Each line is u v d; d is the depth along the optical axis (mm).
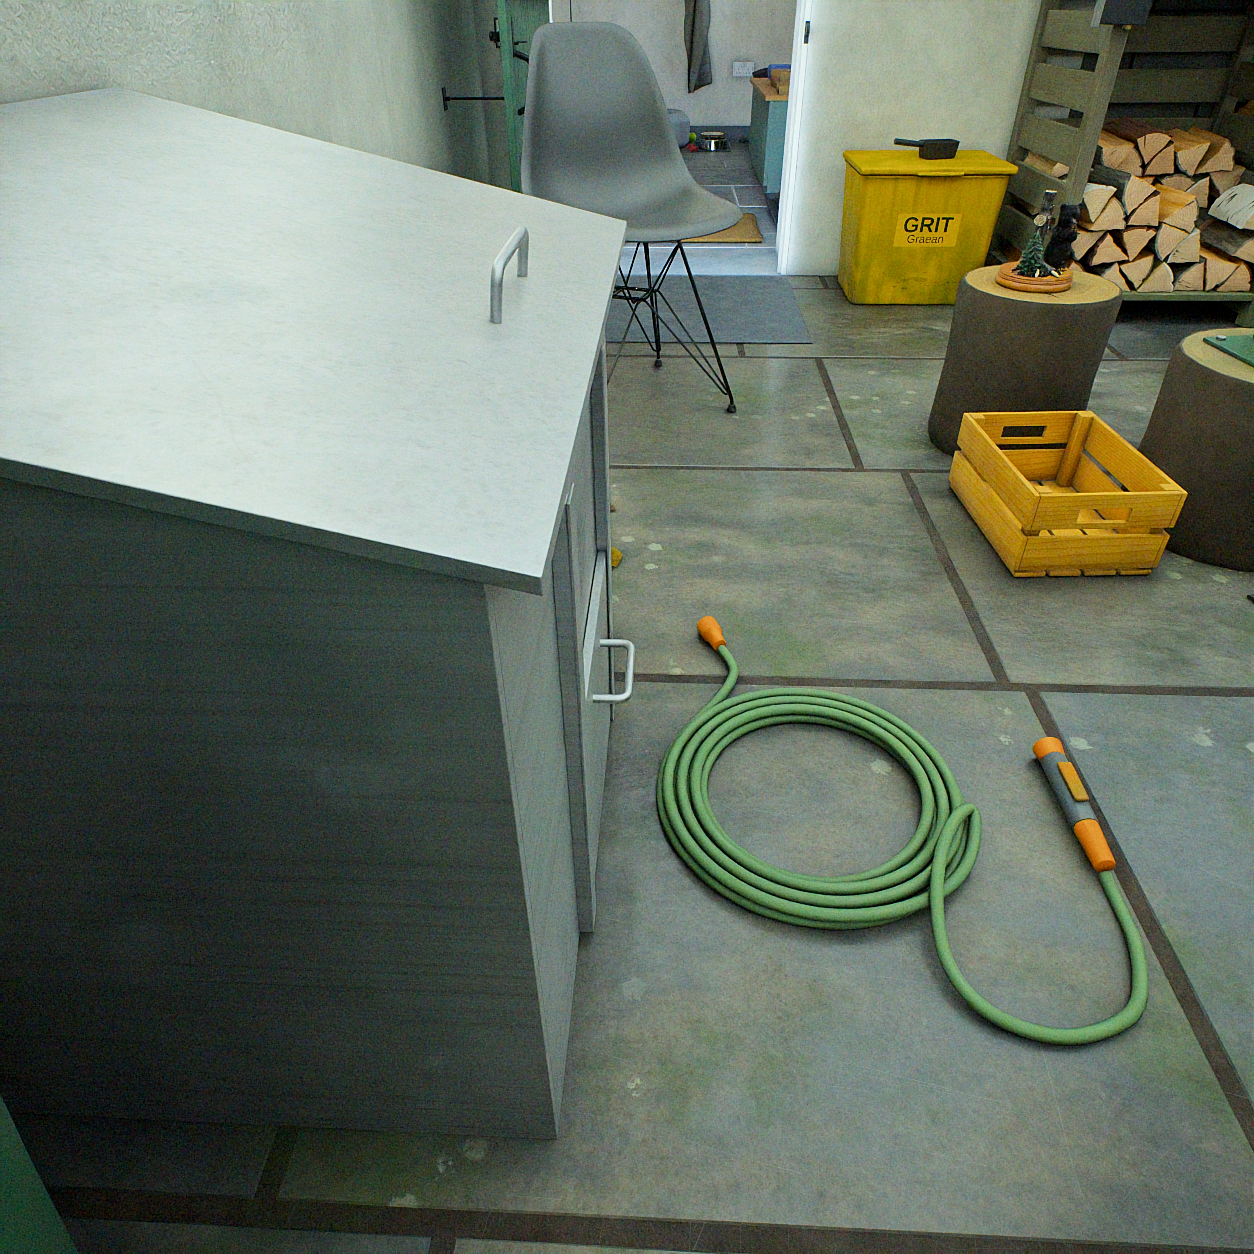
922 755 1145
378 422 498
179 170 801
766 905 964
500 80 2916
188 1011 685
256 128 1005
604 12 5889
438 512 436
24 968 659
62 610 449
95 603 445
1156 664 1341
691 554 1620
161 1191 758
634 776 1158
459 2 2608
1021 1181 758
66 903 605
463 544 418
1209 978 913
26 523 418
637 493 1822
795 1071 838
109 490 395
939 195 2698
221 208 741
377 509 425
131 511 411
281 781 519
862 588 1521
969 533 1674
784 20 5866
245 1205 750
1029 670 1332
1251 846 1054
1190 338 1598
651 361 2486
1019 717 1246
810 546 1639
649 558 1610
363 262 715
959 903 991
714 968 928
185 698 482
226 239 682
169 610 445
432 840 545
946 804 1076
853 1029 871
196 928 616
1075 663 1345
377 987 650
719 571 1571
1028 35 2771
